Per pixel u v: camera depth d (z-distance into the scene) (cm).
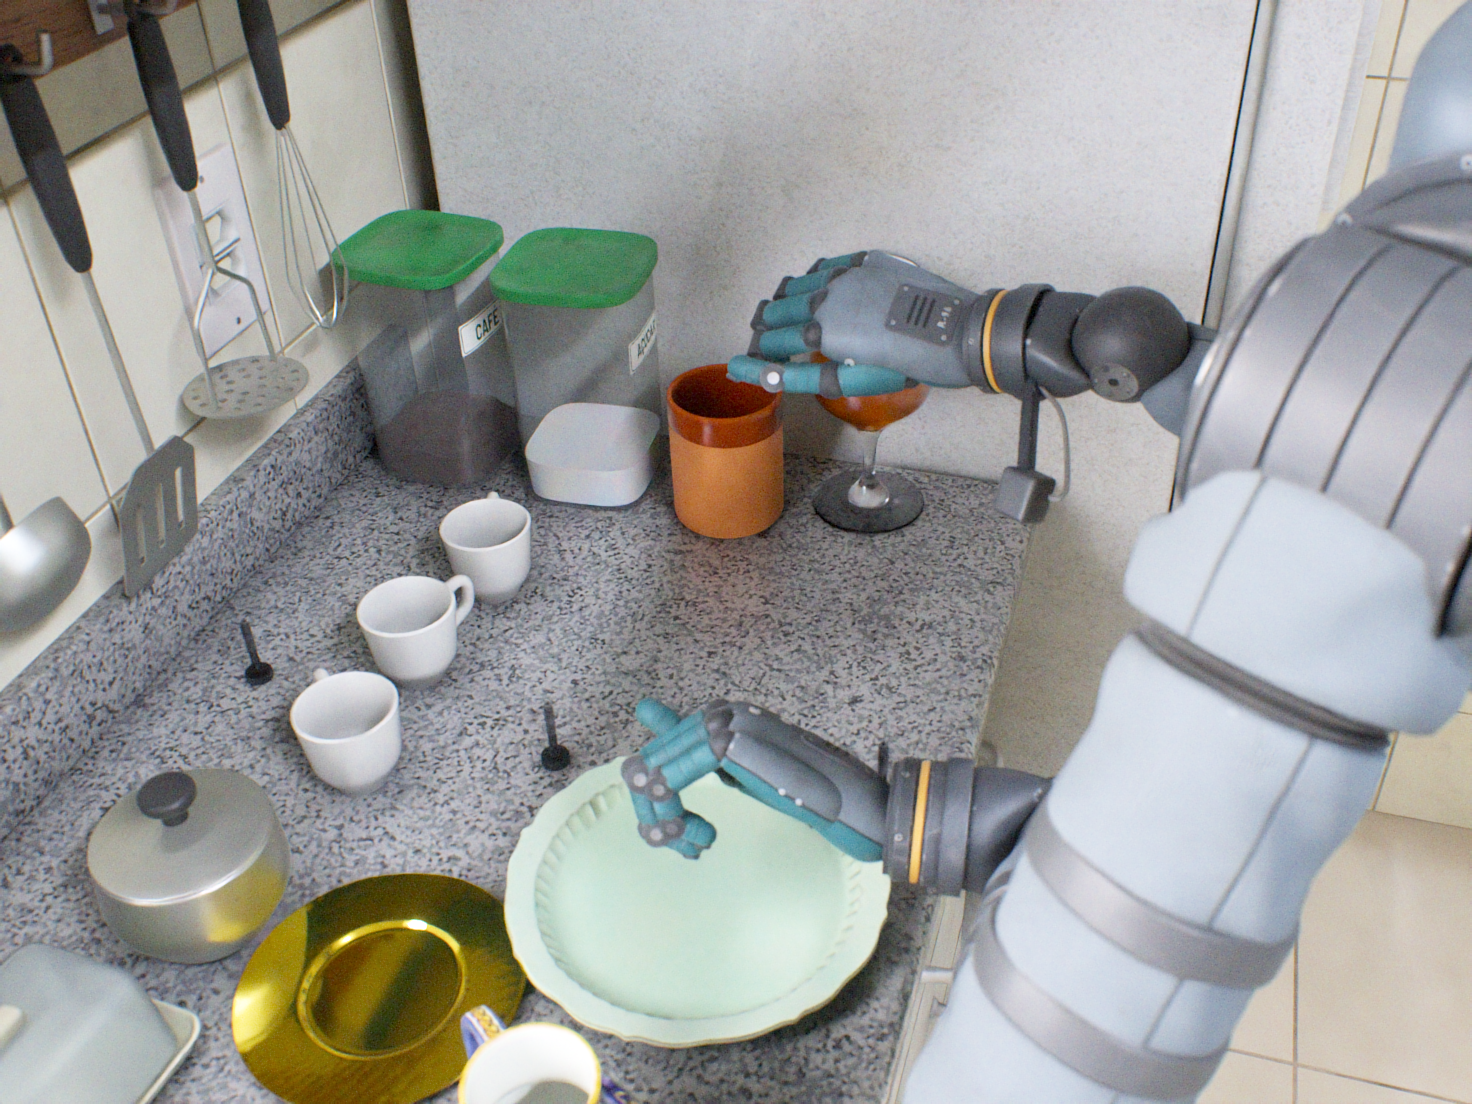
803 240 108.4
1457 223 38.7
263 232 102.2
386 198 117.1
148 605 94.0
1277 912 38.8
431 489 113.4
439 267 103.8
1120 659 40.4
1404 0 144.1
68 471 87.3
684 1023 71.7
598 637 98.6
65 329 85.3
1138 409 108.5
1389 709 36.0
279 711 93.3
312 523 110.1
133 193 89.0
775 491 107.1
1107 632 121.1
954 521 108.7
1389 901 190.9
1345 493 35.4
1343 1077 170.4
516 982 75.5
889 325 83.7
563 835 82.4
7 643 84.7
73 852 84.0
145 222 90.4
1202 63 93.1
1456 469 33.8
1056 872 40.6
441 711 93.0
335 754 83.5
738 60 101.9
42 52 72.1
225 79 95.7
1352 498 35.4
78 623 89.6
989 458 114.7
